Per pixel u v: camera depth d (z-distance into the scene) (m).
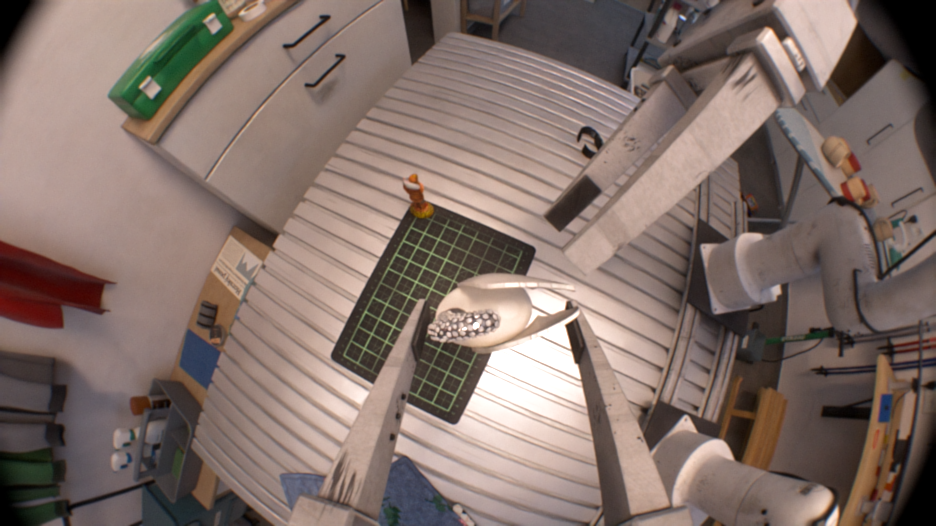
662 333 0.394
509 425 0.369
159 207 0.489
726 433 0.942
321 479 0.335
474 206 0.455
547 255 0.432
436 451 0.366
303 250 0.443
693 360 0.379
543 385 0.382
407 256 0.433
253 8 0.313
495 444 0.362
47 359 0.183
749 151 1.411
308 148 0.668
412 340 0.121
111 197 0.337
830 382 0.564
